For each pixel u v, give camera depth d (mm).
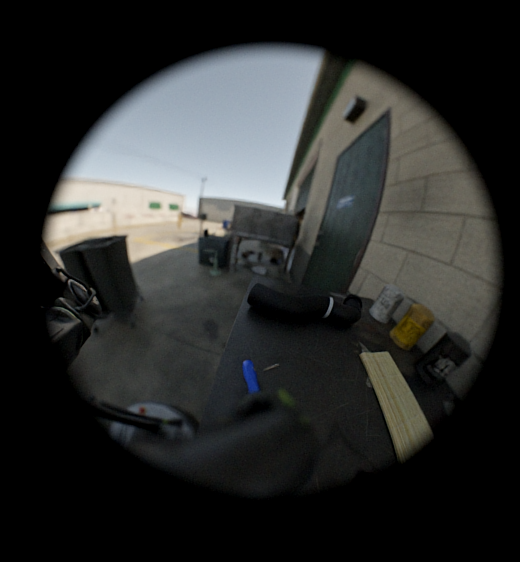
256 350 189
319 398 117
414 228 298
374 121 315
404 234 355
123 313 585
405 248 352
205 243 2160
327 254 1183
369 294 551
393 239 423
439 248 189
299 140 3095
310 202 2168
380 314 327
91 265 301
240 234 2031
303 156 4254
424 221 244
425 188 203
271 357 181
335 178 1122
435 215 189
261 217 1902
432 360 96
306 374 157
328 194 1291
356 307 290
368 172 565
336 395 120
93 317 63
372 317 353
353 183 772
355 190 751
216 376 127
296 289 447
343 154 892
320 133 1813
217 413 80
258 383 134
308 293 437
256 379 130
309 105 1343
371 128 384
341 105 669
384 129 281
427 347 169
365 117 385
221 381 122
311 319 301
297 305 257
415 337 175
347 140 764
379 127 310
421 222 259
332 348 216
